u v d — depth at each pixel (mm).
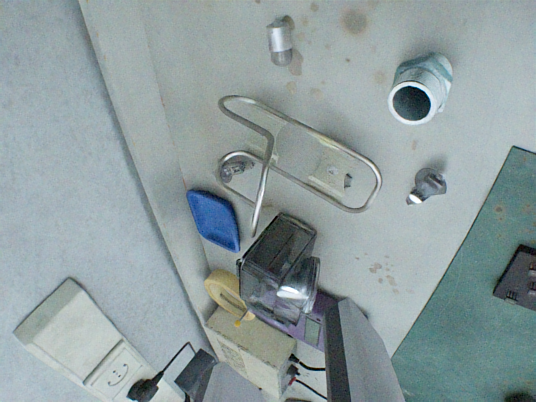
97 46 278
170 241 469
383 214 293
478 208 235
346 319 80
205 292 606
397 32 191
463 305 302
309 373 670
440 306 321
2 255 301
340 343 74
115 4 269
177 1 263
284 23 221
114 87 305
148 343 579
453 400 426
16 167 286
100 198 386
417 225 278
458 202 242
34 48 258
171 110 364
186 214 477
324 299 412
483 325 302
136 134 350
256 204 221
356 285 382
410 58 197
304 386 752
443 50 182
